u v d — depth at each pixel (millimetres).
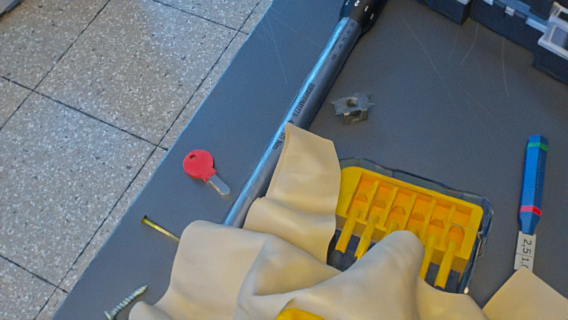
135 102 1696
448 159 525
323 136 547
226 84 583
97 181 1584
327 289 333
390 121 549
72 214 1543
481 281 472
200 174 533
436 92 560
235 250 396
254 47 603
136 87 1721
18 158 1638
